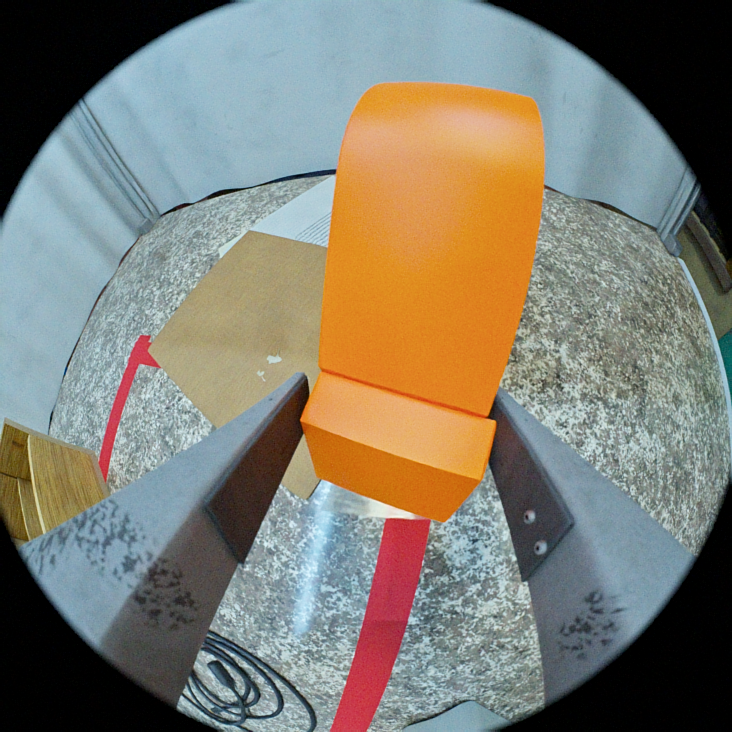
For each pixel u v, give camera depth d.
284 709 0.096
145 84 0.171
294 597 0.154
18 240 0.156
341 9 0.111
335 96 0.250
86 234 0.316
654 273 0.209
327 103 0.264
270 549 0.173
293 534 0.176
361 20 0.129
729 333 0.311
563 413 0.178
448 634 0.125
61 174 0.195
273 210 0.352
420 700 0.095
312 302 0.253
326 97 0.254
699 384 0.140
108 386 0.275
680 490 0.111
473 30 0.113
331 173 0.591
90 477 0.196
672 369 0.160
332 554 0.167
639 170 0.179
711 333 0.154
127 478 0.214
